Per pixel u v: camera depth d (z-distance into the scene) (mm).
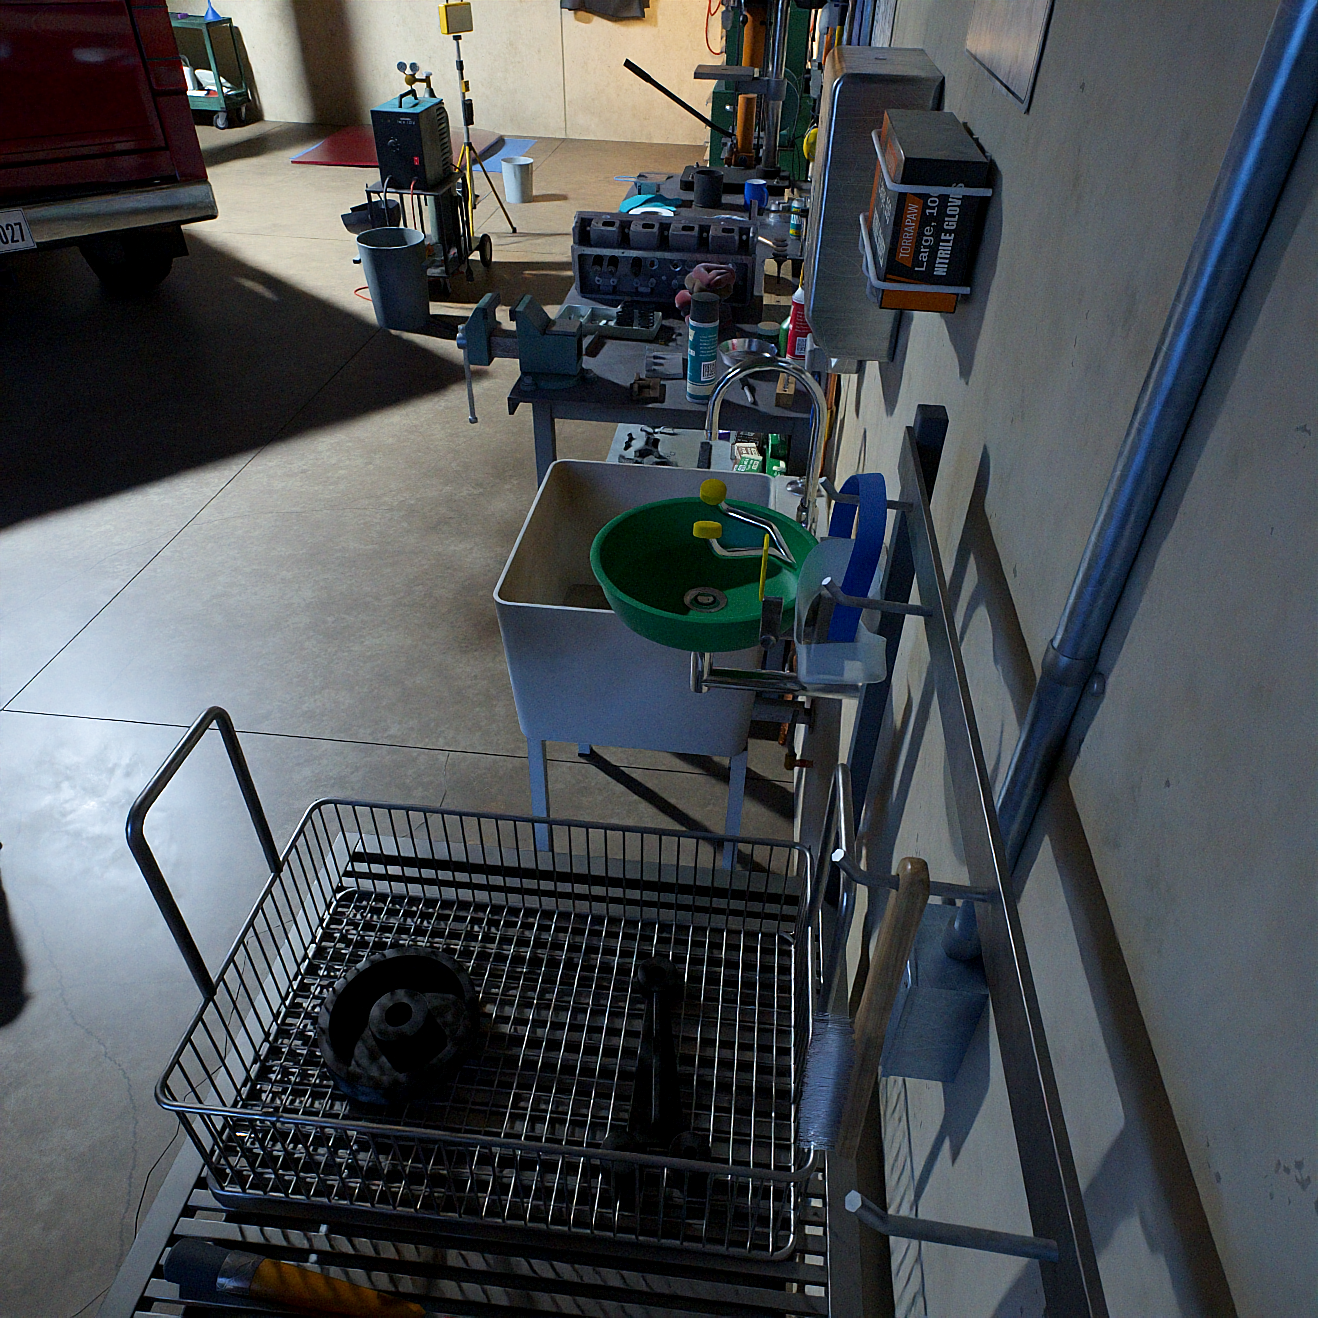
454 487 3749
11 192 4016
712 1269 848
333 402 4333
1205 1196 353
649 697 1771
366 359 4738
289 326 5056
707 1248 851
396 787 2486
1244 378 374
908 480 763
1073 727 522
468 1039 976
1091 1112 458
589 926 1114
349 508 3599
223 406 4264
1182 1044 377
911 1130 831
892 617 889
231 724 846
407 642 2967
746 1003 1053
